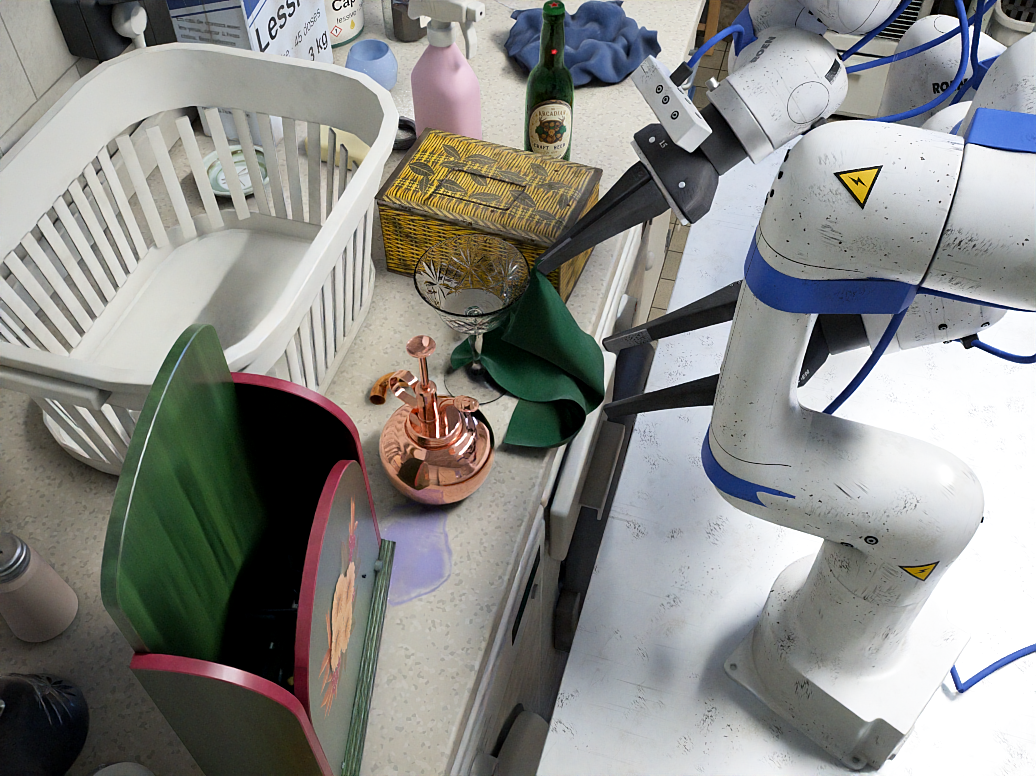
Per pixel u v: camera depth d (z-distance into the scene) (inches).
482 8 42.94
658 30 57.93
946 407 40.10
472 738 35.16
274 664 32.87
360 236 39.08
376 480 38.44
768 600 31.58
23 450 39.47
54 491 38.25
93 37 43.96
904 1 32.53
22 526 37.28
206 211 45.26
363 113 40.69
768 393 23.81
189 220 45.11
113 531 21.90
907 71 38.02
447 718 32.57
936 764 31.25
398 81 54.96
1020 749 31.53
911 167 20.09
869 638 28.61
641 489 37.76
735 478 25.52
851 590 27.36
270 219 46.49
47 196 38.85
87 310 44.24
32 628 33.51
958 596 34.87
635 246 51.64
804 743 31.70
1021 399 40.32
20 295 42.85
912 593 26.52
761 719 32.20
